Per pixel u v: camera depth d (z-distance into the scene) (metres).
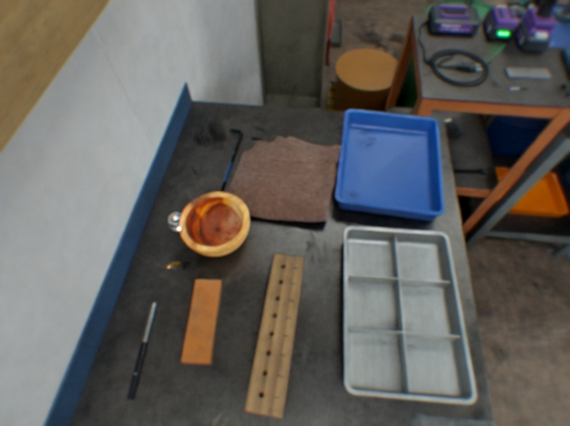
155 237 0.750
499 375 1.372
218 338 0.639
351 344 0.629
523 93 0.974
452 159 1.368
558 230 1.503
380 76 1.598
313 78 2.081
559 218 1.534
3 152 0.411
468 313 0.657
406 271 0.701
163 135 0.825
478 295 1.541
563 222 1.523
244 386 0.597
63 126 0.503
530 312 1.499
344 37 2.565
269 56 1.990
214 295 0.655
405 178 0.821
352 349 0.624
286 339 0.598
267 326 0.610
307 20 1.788
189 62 0.942
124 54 0.637
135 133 0.701
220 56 1.211
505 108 0.975
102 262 0.630
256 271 0.706
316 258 0.720
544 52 1.070
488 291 1.550
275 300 0.634
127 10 0.634
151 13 0.719
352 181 0.818
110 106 0.610
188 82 0.949
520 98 0.964
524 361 1.397
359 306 0.665
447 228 0.753
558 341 1.436
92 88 0.558
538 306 1.512
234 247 0.677
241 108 0.956
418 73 1.055
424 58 1.053
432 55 1.058
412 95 1.639
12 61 0.365
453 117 1.489
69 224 0.535
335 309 0.664
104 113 0.595
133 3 0.651
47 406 0.524
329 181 0.775
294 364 0.614
